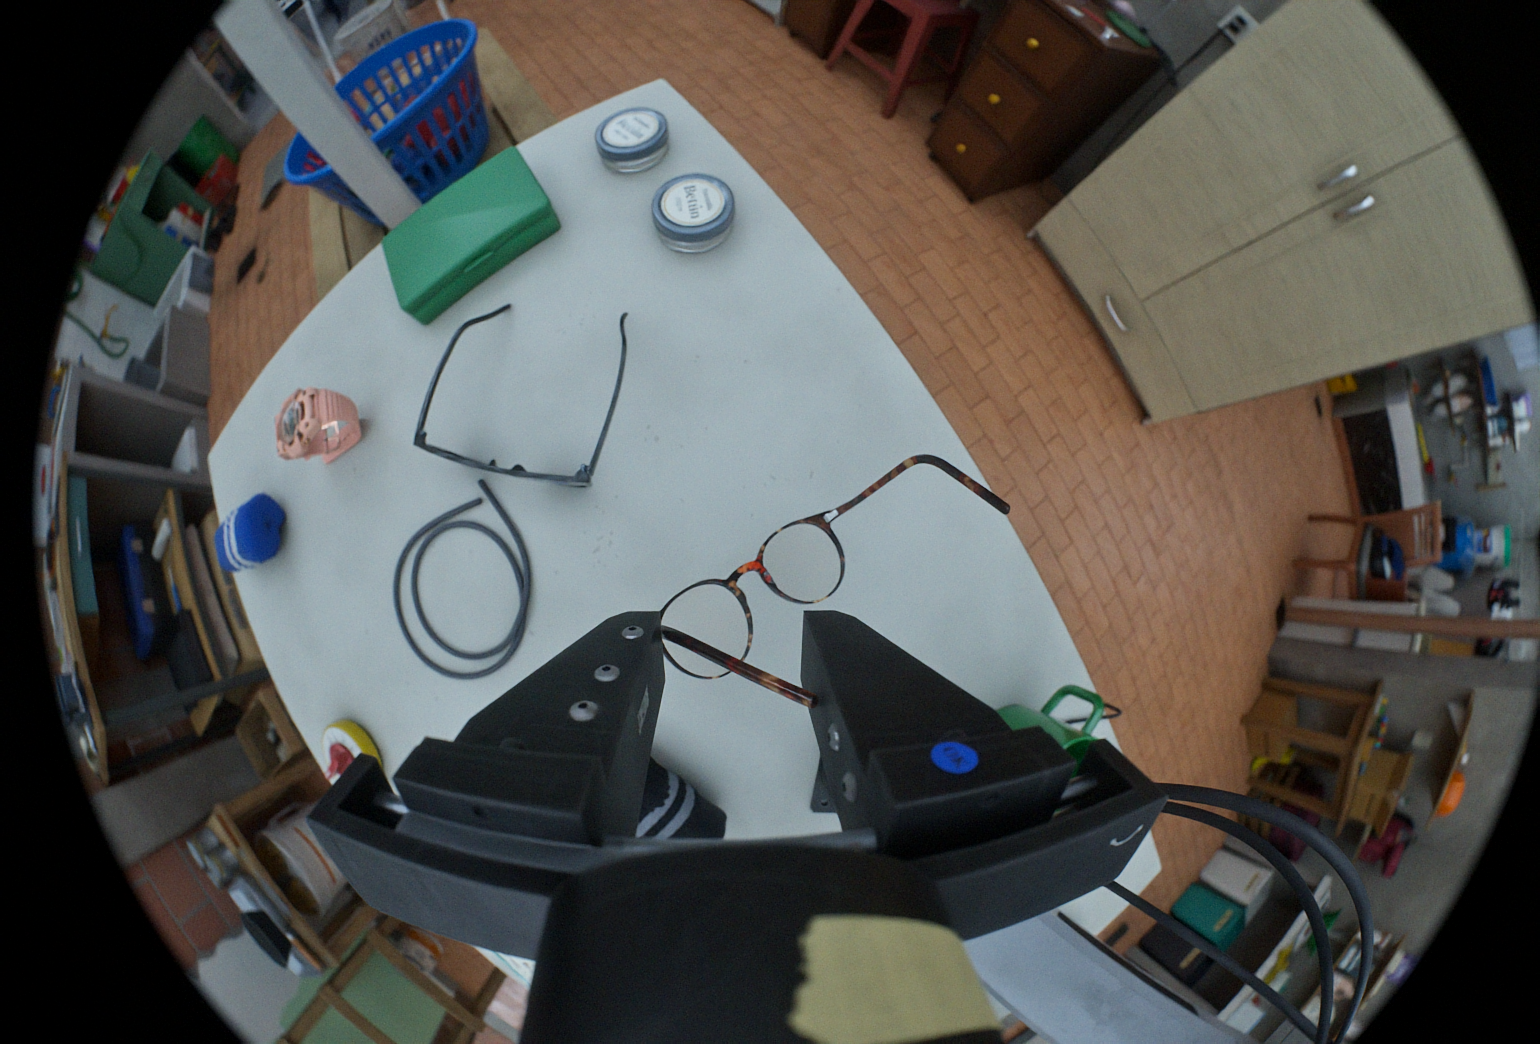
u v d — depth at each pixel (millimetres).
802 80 1187
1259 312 698
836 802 89
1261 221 550
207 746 452
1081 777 70
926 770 63
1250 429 1476
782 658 326
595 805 56
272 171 762
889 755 67
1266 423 1517
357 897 694
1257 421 1496
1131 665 1263
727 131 1129
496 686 289
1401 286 264
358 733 247
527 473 254
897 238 1193
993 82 811
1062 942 127
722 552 323
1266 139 397
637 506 315
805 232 346
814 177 1164
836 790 89
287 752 664
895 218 1197
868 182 1192
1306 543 1579
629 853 51
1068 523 1234
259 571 242
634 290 321
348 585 267
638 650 108
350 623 266
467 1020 539
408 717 271
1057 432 1244
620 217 322
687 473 322
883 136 1216
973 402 1199
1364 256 331
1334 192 319
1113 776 64
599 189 319
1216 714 1361
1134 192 821
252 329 800
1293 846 977
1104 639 1244
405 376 285
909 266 1193
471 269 272
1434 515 694
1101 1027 83
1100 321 1217
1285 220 487
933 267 1206
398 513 281
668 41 1116
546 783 54
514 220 268
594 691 89
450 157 486
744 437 330
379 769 52
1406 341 310
